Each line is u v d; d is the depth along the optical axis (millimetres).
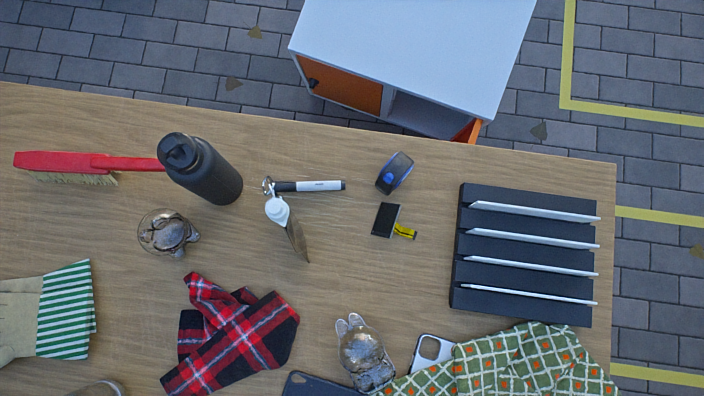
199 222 816
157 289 795
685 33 1843
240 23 1845
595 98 1792
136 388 766
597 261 806
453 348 750
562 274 790
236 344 750
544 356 752
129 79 1800
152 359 774
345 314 788
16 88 861
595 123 1773
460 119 1726
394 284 798
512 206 750
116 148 840
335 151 840
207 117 852
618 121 1775
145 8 1856
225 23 1845
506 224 787
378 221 808
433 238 812
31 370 770
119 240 810
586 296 766
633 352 1621
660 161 1747
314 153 840
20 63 1811
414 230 804
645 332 1633
